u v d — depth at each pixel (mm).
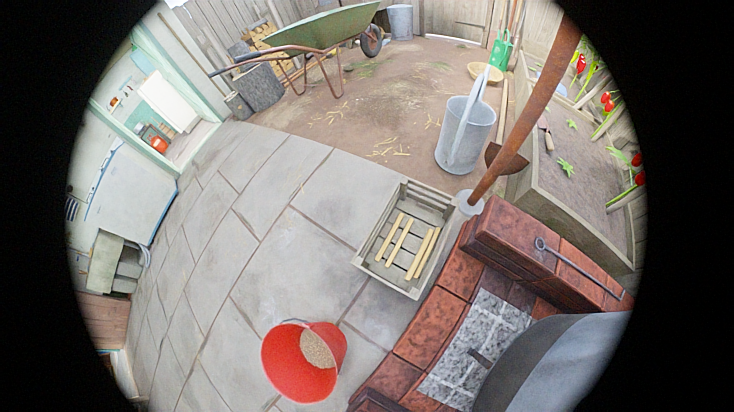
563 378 69
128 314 827
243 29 1014
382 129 878
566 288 242
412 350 433
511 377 153
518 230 324
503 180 618
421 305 516
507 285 431
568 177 361
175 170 1336
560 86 529
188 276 797
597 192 297
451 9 1035
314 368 458
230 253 778
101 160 530
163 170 1176
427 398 350
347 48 1698
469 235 473
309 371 434
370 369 465
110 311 608
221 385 491
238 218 862
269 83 1181
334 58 1600
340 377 469
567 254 256
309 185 822
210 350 579
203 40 813
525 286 393
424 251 574
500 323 389
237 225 839
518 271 363
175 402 427
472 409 182
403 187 579
